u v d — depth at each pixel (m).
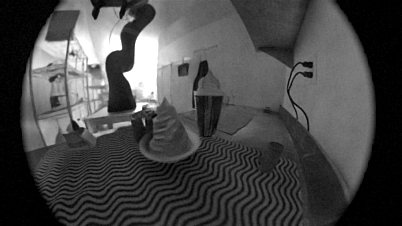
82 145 0.153
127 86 0.529
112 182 0.108
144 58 3.737
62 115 0.421
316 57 0.138
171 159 0.151
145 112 0.254
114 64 0.408
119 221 0.052
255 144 0.266
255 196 0.106
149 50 2.929
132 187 0.115
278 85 0.731
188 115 0.583
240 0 0.177
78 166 0.102
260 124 0.438
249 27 0.333
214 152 0.239
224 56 1.052
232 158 0.212
